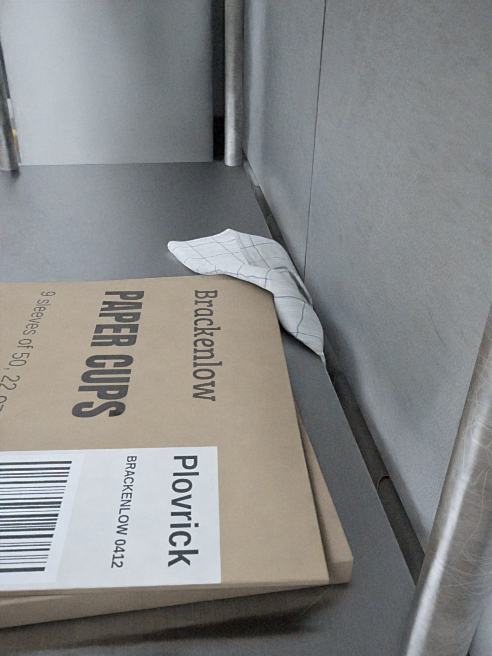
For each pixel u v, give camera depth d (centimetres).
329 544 49.1
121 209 118.0
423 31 56.9
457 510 33.0
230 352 70.5
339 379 88.5
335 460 61.4
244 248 101.0
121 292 82.1
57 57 149.1
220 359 69.2
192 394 63.8
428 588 37.1
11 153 135.4
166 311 78.1
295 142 113.6
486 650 51.1
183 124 165.9
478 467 30.9
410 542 64.4
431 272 57.9
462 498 32.5
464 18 49.3
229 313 77.9
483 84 46.9
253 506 51.2
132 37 147.8
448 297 54.7
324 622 46.7
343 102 82.8
